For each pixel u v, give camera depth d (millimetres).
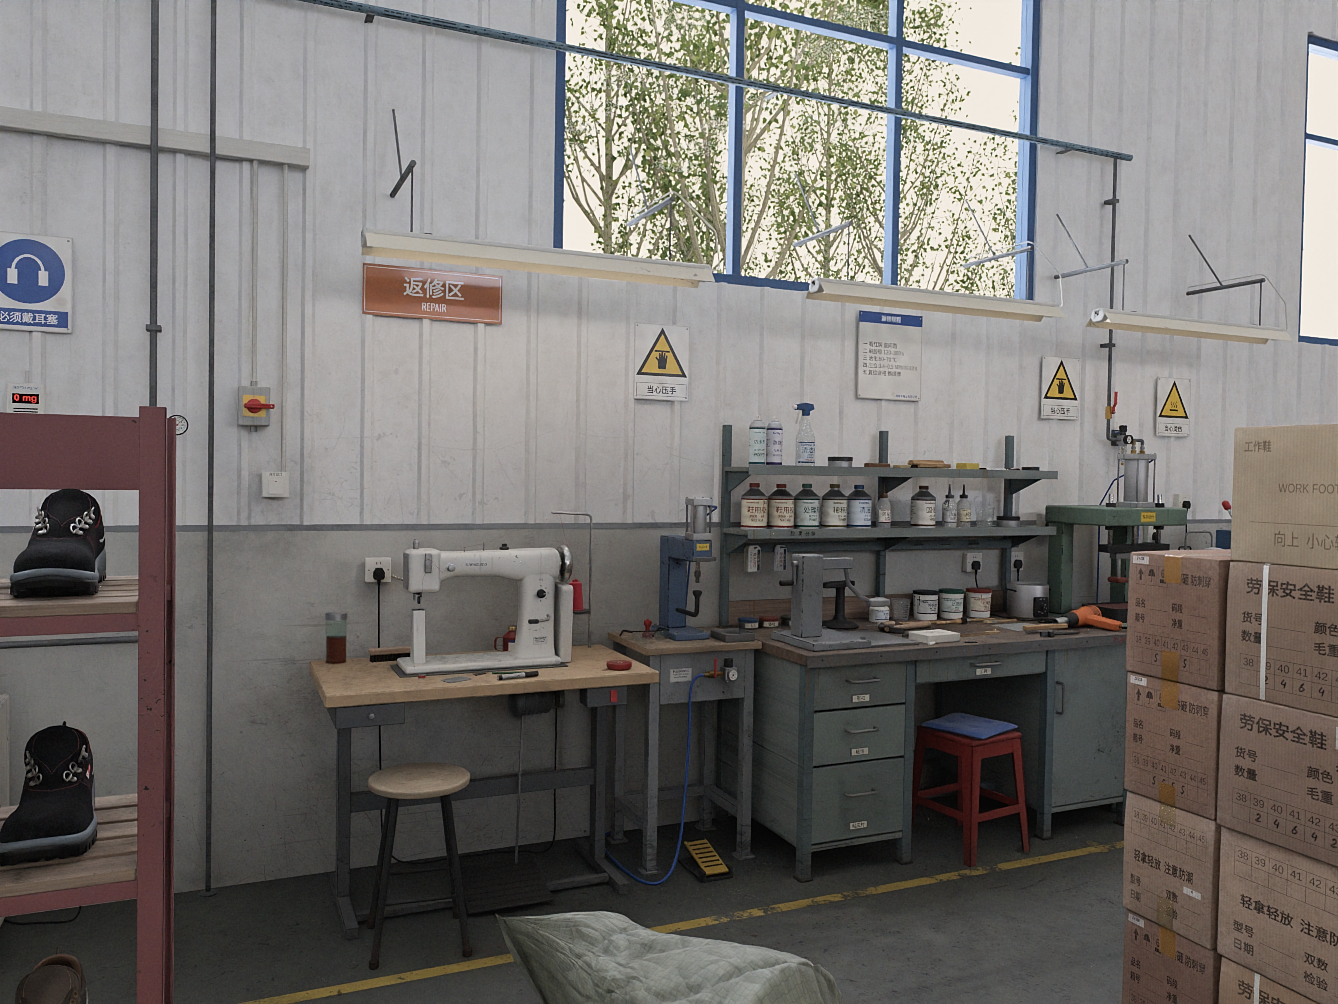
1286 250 5504
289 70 3424
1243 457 2315
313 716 3496
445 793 2907
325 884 3424
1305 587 2175
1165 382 5126
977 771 3708
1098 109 4919
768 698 3727
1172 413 5153
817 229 4055
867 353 4385
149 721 1346
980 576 4678
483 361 3704
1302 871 2182
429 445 3644
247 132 3360
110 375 3217
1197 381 5240
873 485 4443
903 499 4510
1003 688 4166
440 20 3546
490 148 3710
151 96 3196
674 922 3179
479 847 3748
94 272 3206
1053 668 3953
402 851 3634
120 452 1636
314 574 3485
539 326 3805
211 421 3290
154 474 1340
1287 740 2199
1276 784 2222
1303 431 2187
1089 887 3505
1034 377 4801
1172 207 5142
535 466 3803
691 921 3187
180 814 3334
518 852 3736
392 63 3560
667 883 3479
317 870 3516
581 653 3650
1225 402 5318
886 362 4426
